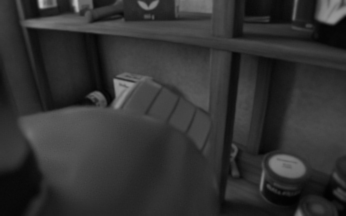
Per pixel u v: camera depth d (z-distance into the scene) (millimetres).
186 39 424
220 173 501
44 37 927
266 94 650
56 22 667
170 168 98
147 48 912
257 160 719
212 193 119
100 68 1143
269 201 570
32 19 808
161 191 86
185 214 87
